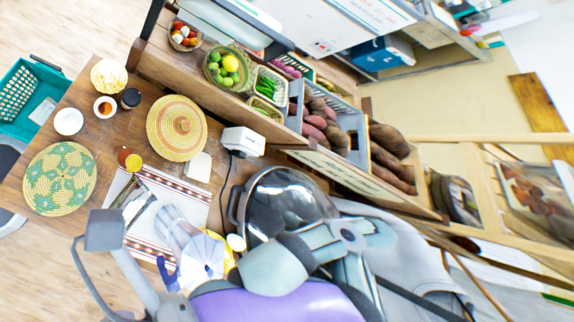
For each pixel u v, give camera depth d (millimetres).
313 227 117
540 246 524
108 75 478
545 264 572
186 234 366
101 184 496
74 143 493
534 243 533
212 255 341
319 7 1630
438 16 1465
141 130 571
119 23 1642
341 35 1753
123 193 423
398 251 547
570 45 1292
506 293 593
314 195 519
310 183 545
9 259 984
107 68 481
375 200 741
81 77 571
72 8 1559
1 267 966
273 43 416
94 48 1500
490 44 1528
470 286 647
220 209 560
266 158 665
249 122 621
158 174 543
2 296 935
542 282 703
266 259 107
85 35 1514
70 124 517
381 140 722
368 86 2271
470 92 1573
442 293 468
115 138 542
